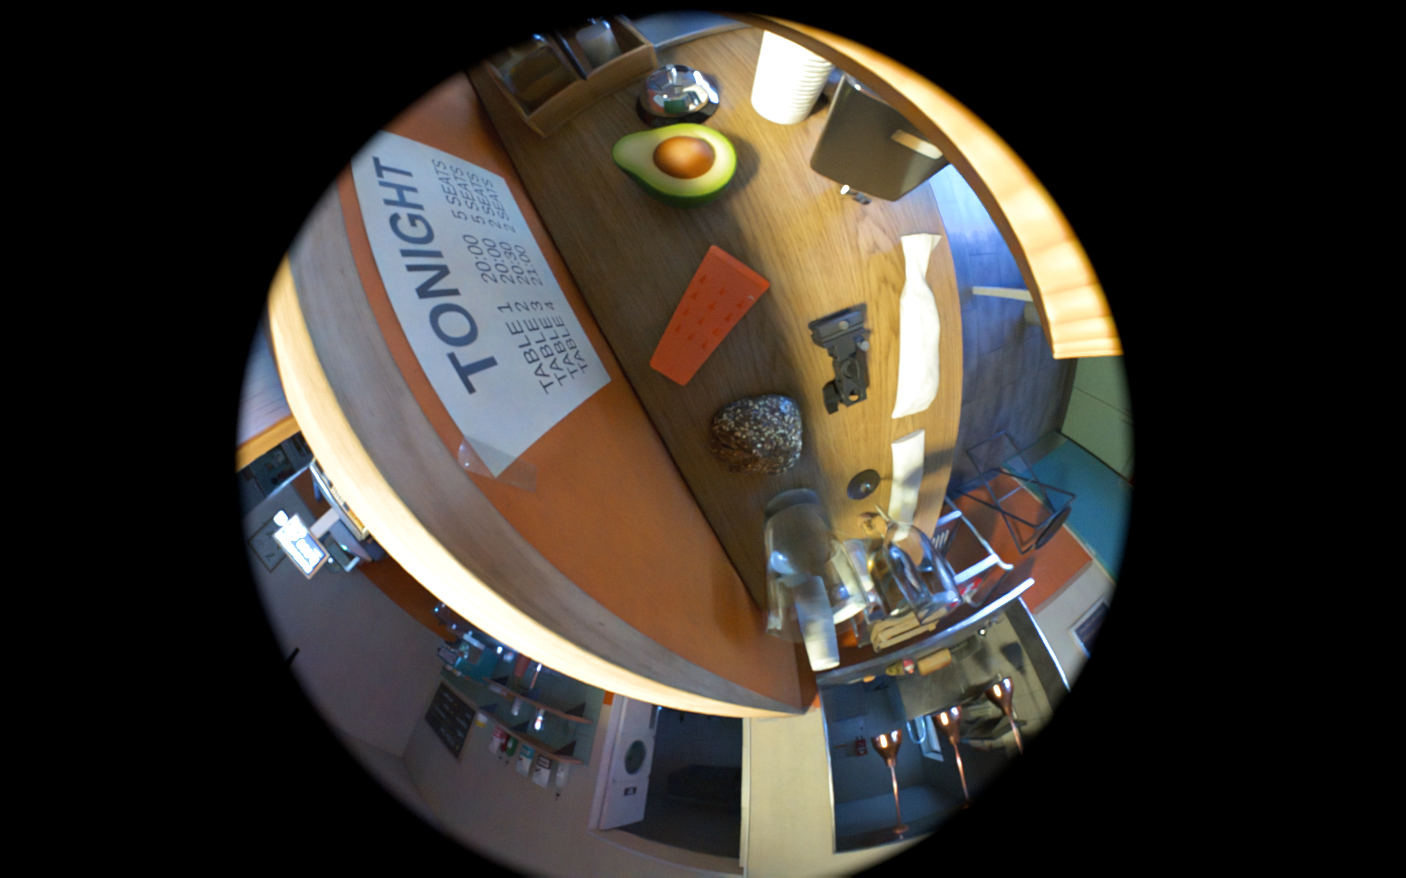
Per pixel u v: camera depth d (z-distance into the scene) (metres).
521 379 0.130
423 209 0.057
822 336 0.202
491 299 0.113
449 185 0.069
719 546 0.411
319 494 0.474
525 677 1.591
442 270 0.078
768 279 0.206
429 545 0.060
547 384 0.152
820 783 0.491
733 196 0.162
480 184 0.096
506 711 1.276
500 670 1.708
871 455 0.298
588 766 0.848
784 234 0.178
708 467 0.331
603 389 0.225
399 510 0.052
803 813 0.383
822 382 0.256
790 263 0.194
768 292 0.213
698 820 1.305
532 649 0.123
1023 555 0.670
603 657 0.103
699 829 1.073
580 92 0.074
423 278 0.068
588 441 0.180
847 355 0.211
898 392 0.242
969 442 1.117
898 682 1.303
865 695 2.530
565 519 0.134
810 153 0.121
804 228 0.171
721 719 3.111
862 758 1.663
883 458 0.298
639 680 0.126
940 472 0.298
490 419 0.103
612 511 0.180
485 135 0.086
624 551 0.176
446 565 0.066
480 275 0.105
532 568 0.091
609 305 0.232
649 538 0.215
